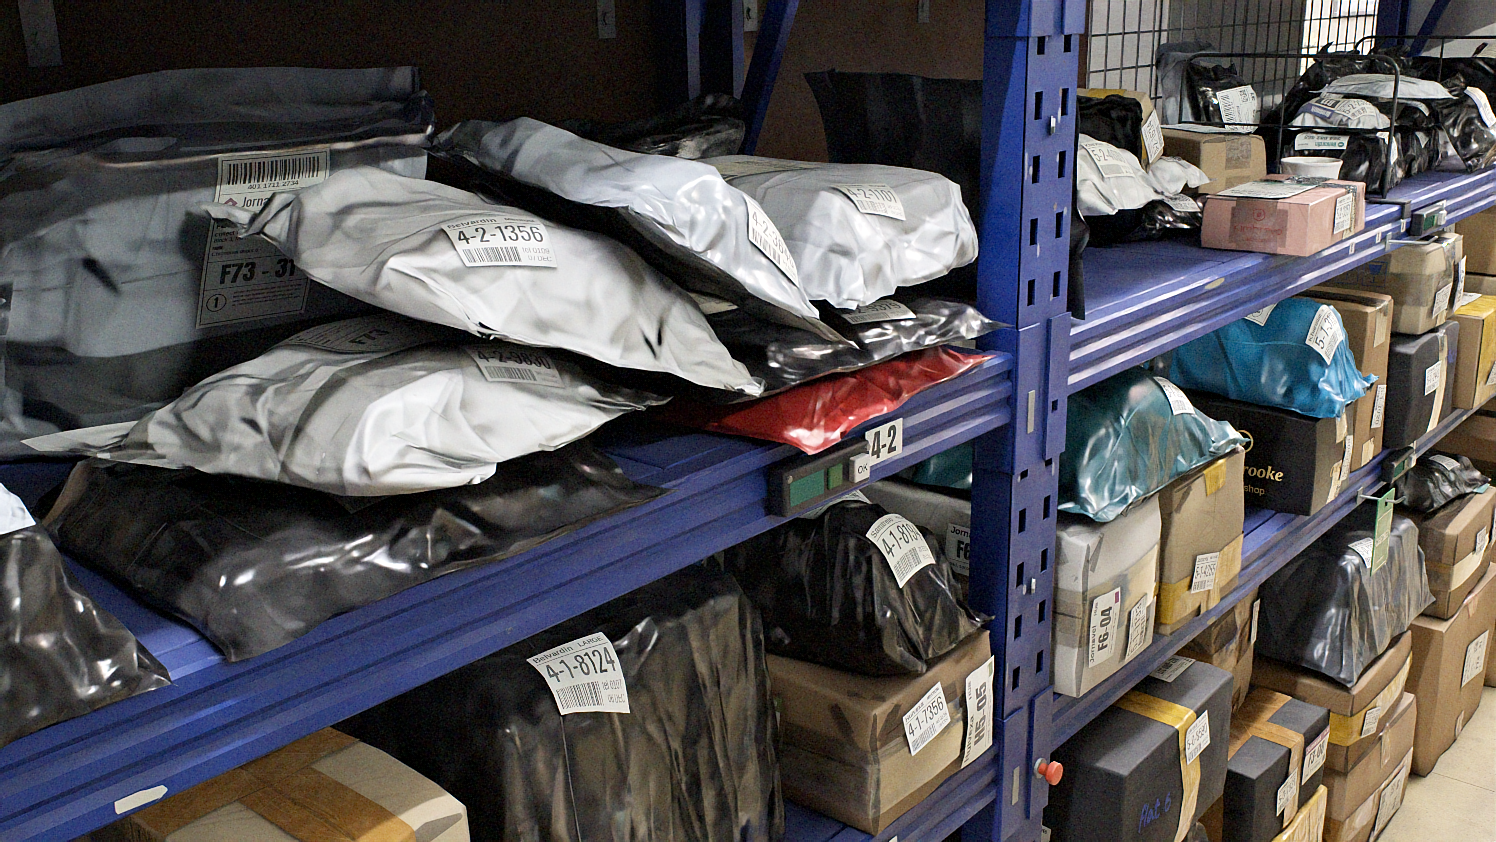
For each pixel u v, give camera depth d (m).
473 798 0.859
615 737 0.921
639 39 1.324
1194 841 1.609
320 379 0.722
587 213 0.839
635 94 1.333
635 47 1.322
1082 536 1.289
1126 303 1.326
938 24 1.689
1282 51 2.523
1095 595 1.299
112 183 0.821
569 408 0.780
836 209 0.954
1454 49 2.826
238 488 0.752
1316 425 1.728
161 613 0.694
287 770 0.792
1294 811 1.838
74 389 0.884
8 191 0.817
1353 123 2.002
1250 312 1.531
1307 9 3.550
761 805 1.041
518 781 0.848
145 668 0.602
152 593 0.693
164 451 0.764
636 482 0.849
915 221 1.035
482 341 0.791
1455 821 2.213
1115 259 1.544
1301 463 1.747
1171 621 1.435
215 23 1.009
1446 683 2.323
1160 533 1.423
